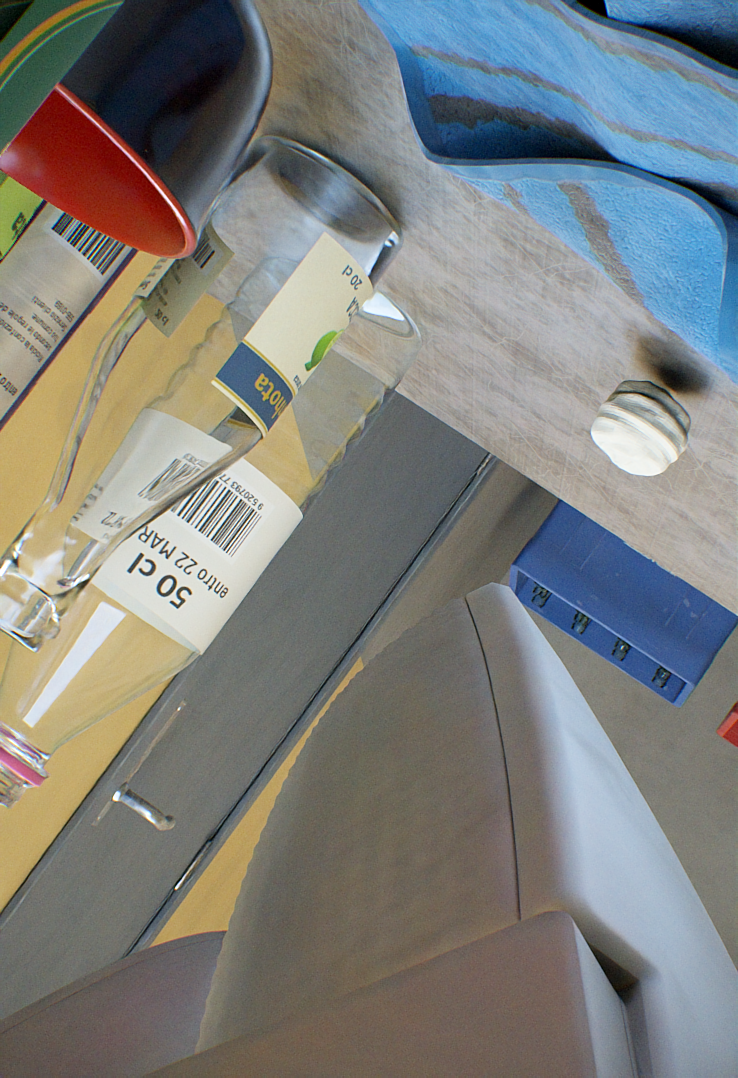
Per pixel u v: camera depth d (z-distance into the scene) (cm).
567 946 5.8
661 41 42.4
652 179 49.2
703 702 479.9
